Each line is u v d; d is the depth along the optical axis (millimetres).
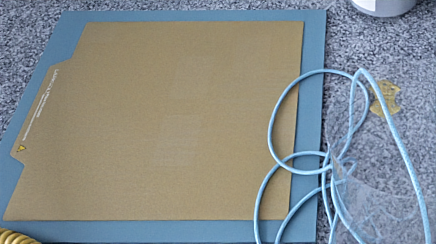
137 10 627
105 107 534
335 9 626
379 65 573
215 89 547
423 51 585
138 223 460
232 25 604
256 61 570
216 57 574
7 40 598
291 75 558
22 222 461
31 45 594
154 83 553
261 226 457
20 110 534
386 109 331
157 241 450
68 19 613
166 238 451
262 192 476
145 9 628
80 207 468
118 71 563
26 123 523
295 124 520
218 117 526
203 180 483
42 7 631
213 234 453
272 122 518
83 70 564
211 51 580
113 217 462
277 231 454
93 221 461
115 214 464
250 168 491
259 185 480
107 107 534
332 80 561
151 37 593
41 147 506
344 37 598
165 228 457
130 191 477
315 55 577
